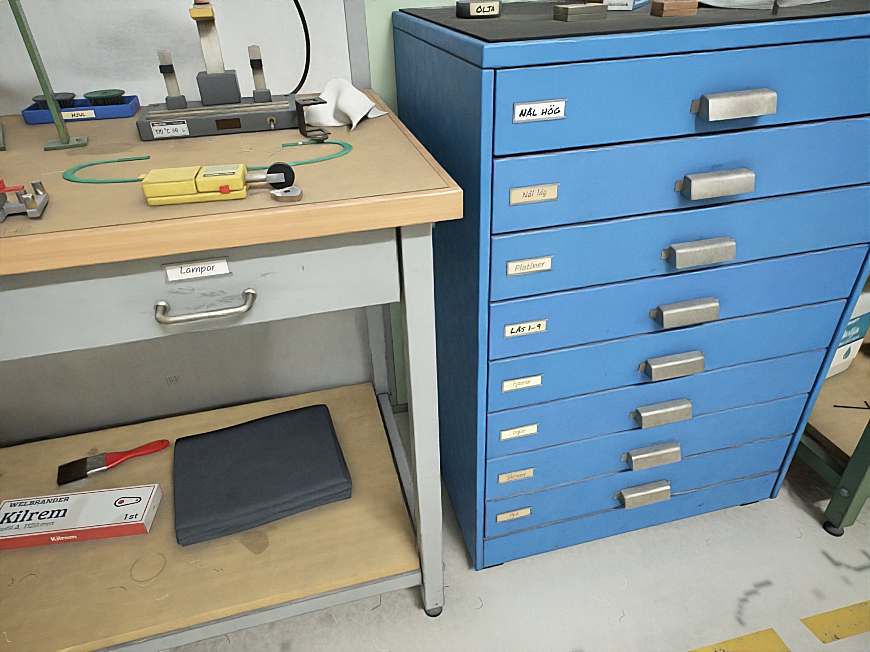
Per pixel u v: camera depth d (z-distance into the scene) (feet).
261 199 2.162
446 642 3.659
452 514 4.486
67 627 3.245
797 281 3.306
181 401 4.863
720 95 2.559
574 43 2.307
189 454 4.079
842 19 2.541
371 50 3.849
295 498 3.787
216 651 3.663
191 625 3.311
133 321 2.258
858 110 2.816
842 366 4.874
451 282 3.312
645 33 2.363
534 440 3.450
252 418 4.660
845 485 4.034
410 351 2.656
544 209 2.669
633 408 3.520
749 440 3.972
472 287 2.897
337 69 3.857
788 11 2.695
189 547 3.652
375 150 2.667
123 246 1.991
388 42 3.849
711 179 2.739
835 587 3.902
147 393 4.746
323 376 5.086
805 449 4.348
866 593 3.862
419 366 2.712
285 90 3.845
